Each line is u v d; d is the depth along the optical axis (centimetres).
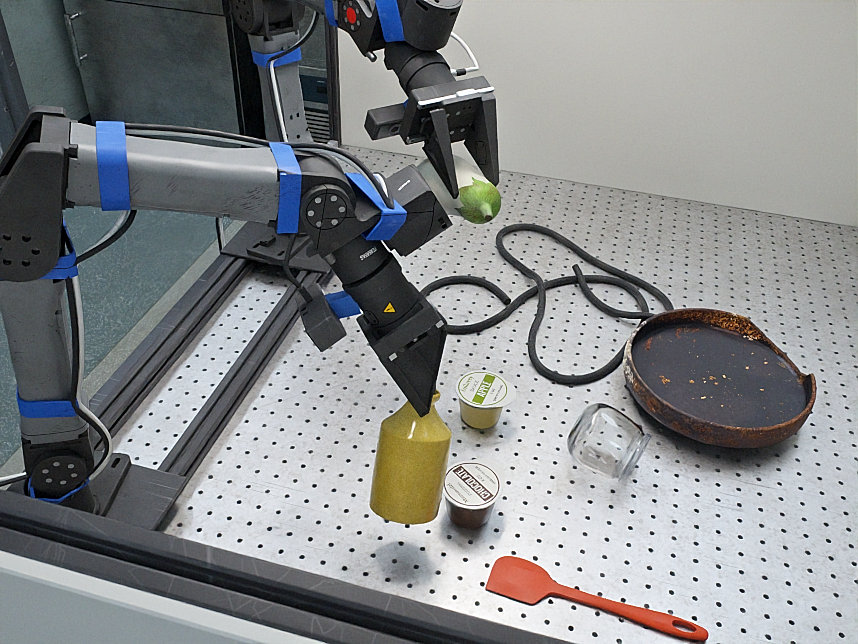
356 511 96.1
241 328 122.5
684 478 102.2
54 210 63.3
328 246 74.1
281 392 111.8
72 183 63.8
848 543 95.2
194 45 307.9
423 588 88.2
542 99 155.1
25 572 23.4
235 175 68.4
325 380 114.0
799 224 153.5
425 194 75.4
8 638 26.3
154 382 111.2
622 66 147.4
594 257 139.6
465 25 150.6
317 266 129.9
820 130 144.7
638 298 131.0
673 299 132.7
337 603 23.1
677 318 121.5
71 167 63.0
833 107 141.8
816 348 123.9
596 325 126.4
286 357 117.6
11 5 301.1
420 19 89.5
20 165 60.4
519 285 134.1
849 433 109.6
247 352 113.5
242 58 315.5
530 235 146.7
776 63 140.1
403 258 139.2
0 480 91.5
